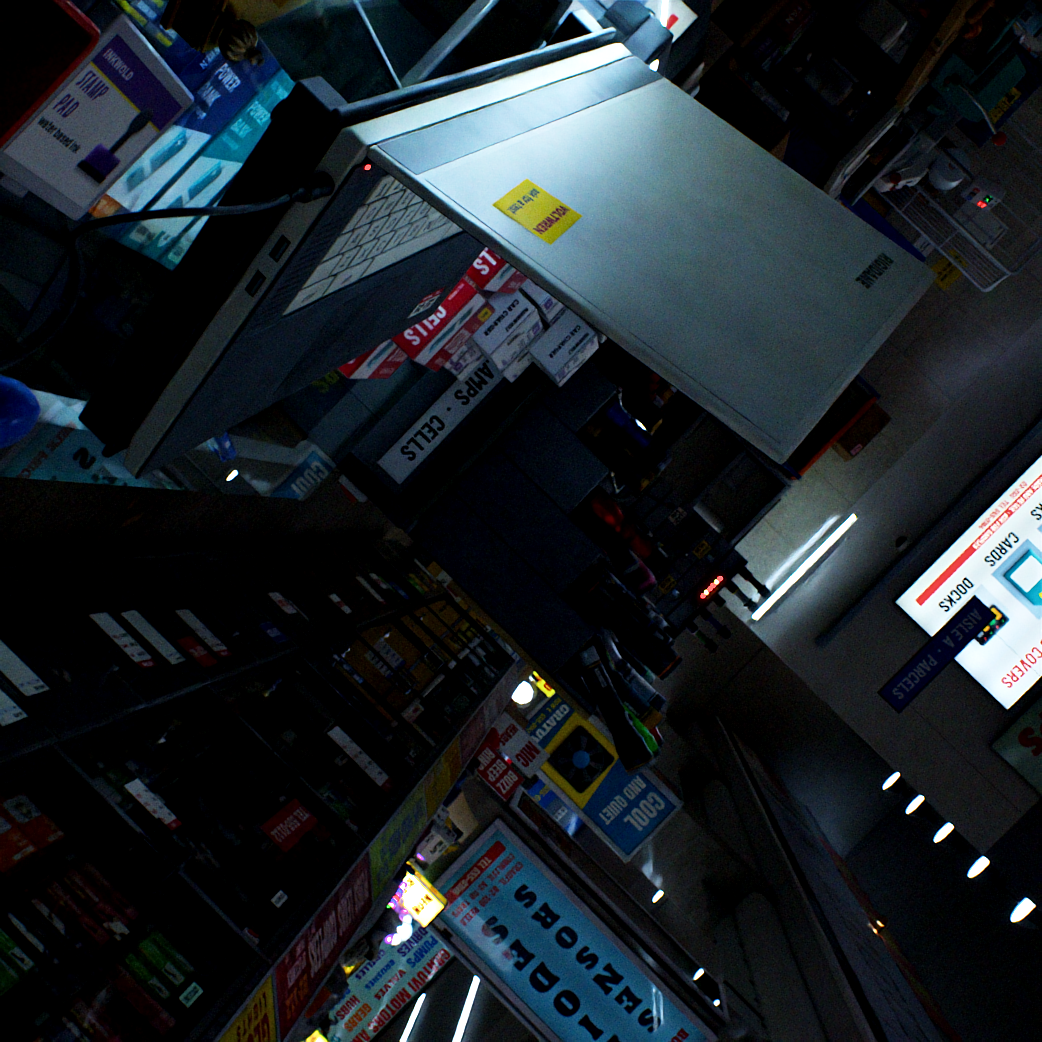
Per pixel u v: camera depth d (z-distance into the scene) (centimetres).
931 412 1378.5
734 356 73.4
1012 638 1367.9
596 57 95.2
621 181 82.6
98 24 51.7
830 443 1335.2
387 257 89.0
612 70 94.9
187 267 77.5
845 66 776.1
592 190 79.8
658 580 747.6
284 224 74.5
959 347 1377.1
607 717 209.7
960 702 1376.6
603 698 209.4
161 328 79.4
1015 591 1367.8
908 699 1190.4
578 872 1012.7
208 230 76.3
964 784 1376.3
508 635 208.4
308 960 388.4
